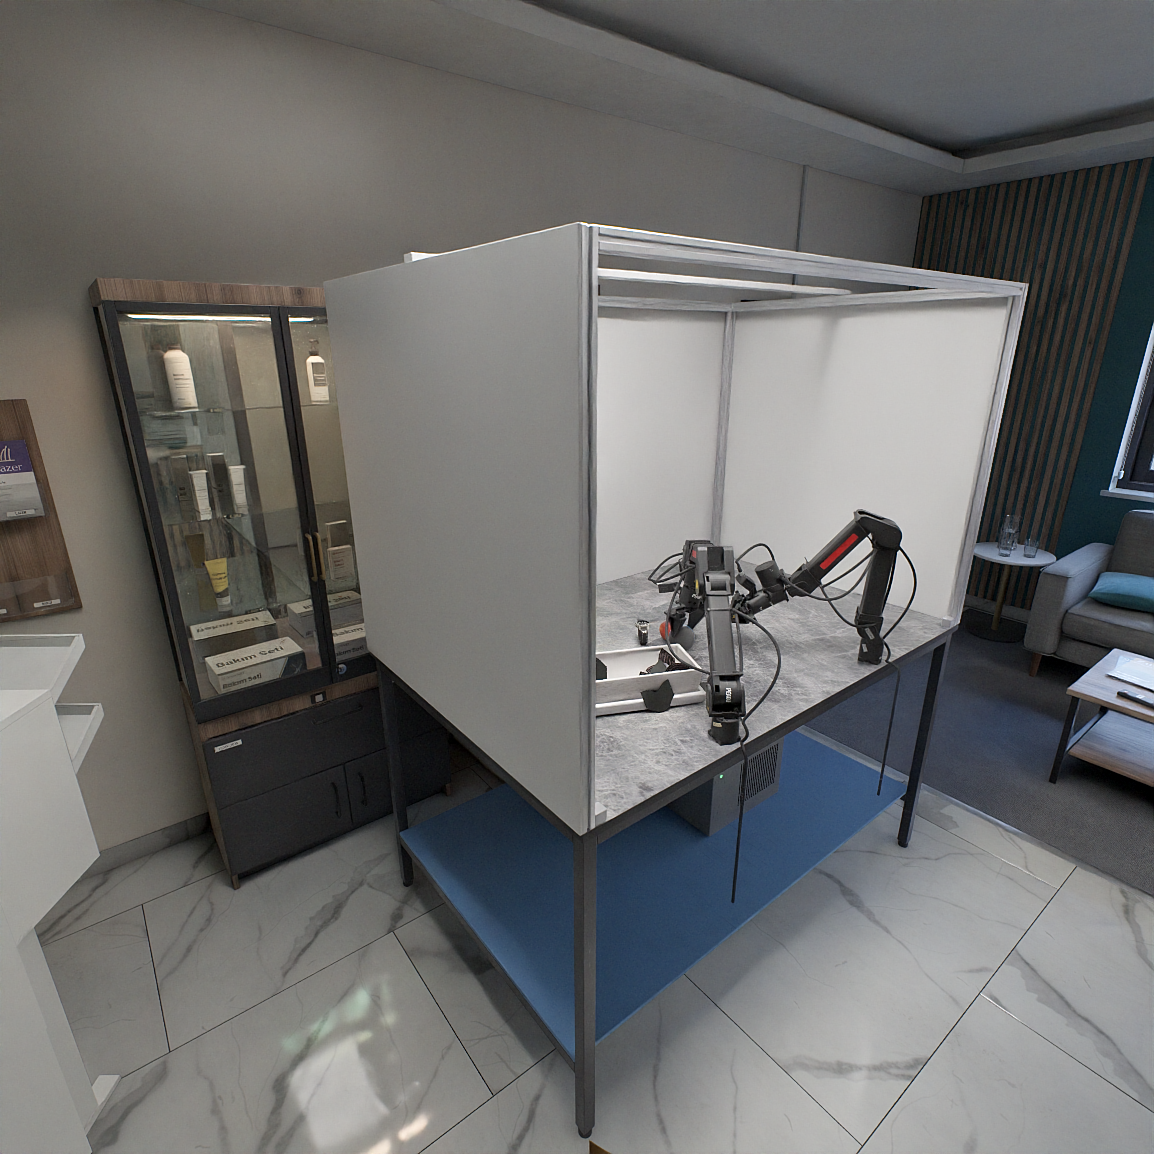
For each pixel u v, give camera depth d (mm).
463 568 1324
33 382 1826
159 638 2185
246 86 1946
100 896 2160
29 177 1717
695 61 2560
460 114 2341
